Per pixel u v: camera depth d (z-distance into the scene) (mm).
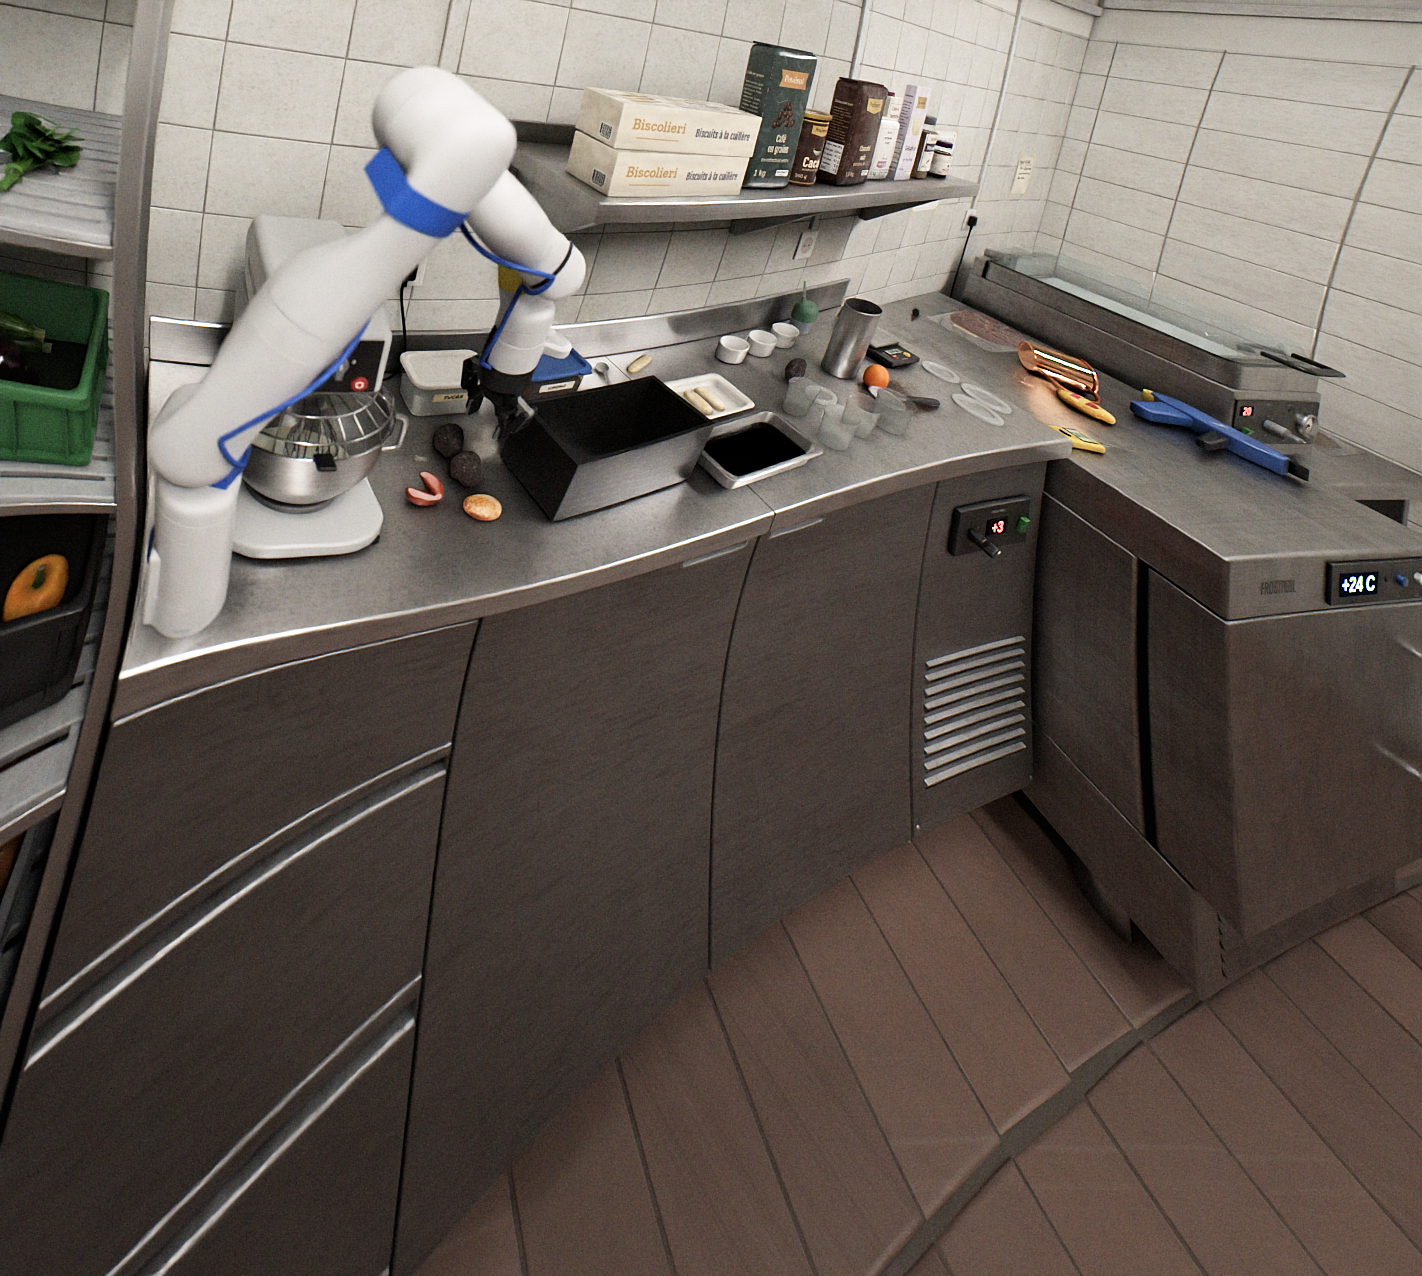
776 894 944
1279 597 1091
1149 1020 1117
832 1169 904
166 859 571
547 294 705
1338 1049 1184
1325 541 1168
